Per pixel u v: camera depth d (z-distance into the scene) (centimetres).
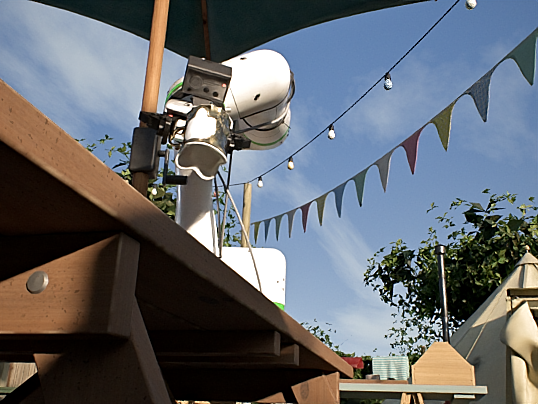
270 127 129.2
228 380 174.8
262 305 91.6
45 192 44.7
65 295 51.7
